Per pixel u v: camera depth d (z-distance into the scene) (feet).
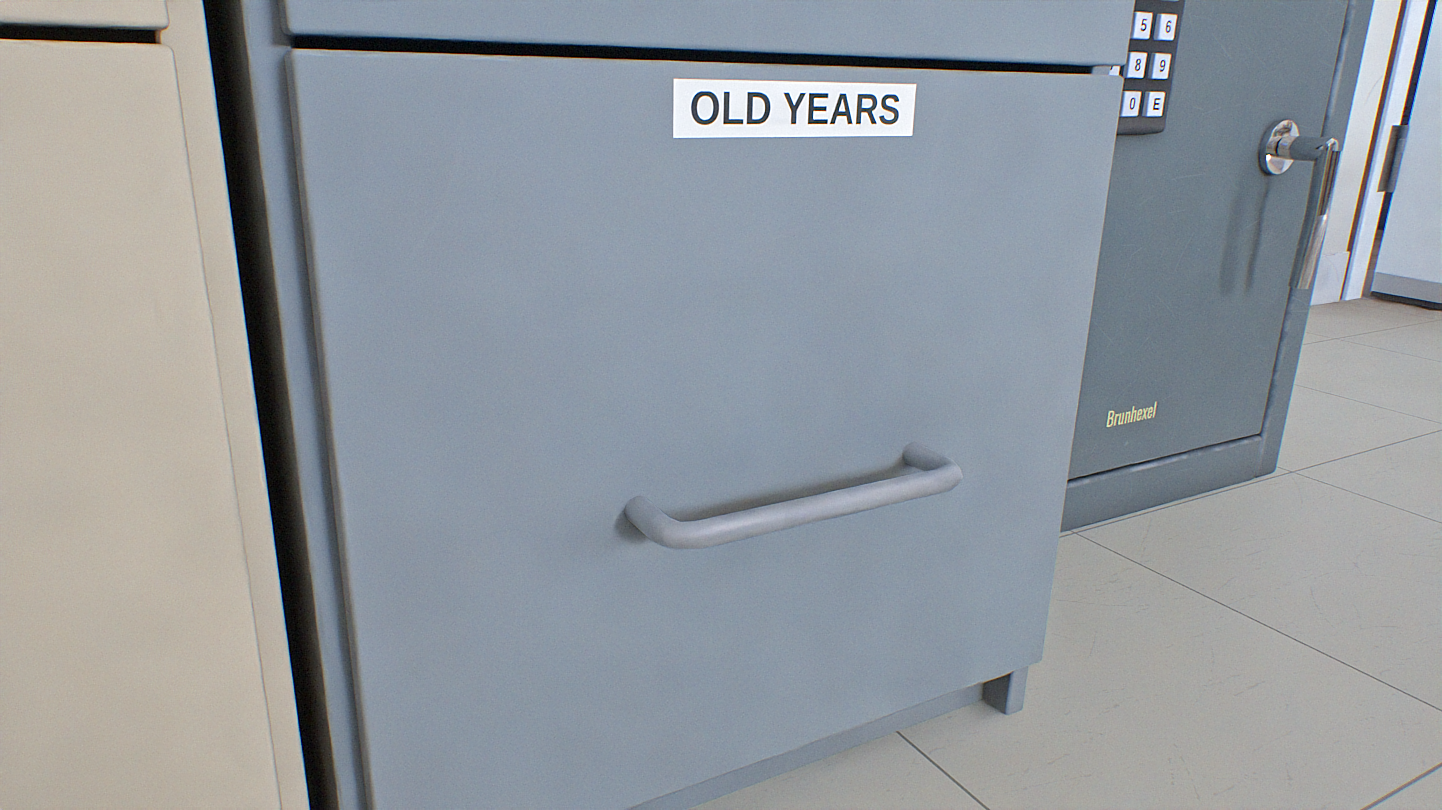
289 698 1.178
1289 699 1.972
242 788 1.123
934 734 1.843
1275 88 2.611
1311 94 2.693
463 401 1.122
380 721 1.184
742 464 1.343
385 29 0.974
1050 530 1.713
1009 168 1.430
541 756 1.315
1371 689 2.010
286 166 1.015
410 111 1.007
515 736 1.286
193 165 0.974
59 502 0.950
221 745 1.097
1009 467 1.614
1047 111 1.435
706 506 1.333
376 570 1.128
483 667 1.233
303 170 0.977
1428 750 1.825
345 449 1.071
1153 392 2.722
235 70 1.101
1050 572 1.746
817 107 1.241
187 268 0.948
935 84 1.322
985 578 1.663
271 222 1.024
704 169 1.189
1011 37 1.363
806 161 1.257
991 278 1.474
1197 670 2.065
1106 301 2.519
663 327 1.222
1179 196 2.543
